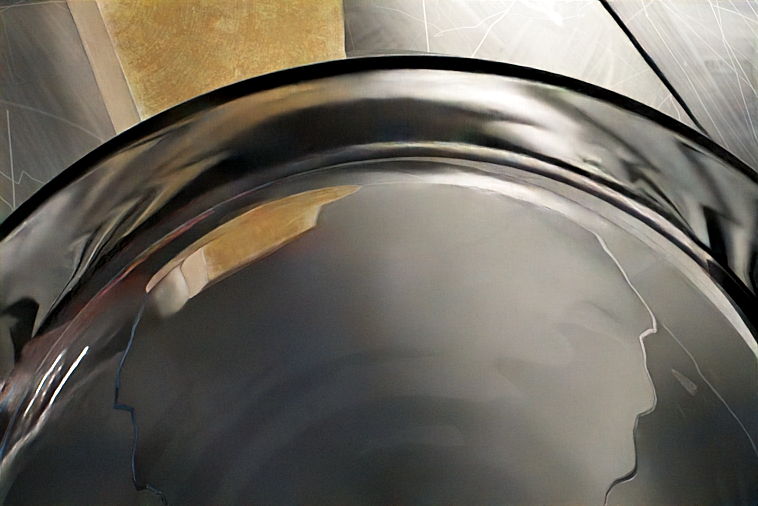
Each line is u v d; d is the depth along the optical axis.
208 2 0.397
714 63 0.468
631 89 0.487
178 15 0.392
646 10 0.476
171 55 0.389
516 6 0.474
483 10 0.468
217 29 0.397
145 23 0.387
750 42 0.449
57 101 0.400
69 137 0.400
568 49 0.479
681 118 0.493
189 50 0.391
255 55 0.401
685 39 0.471
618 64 0.486
